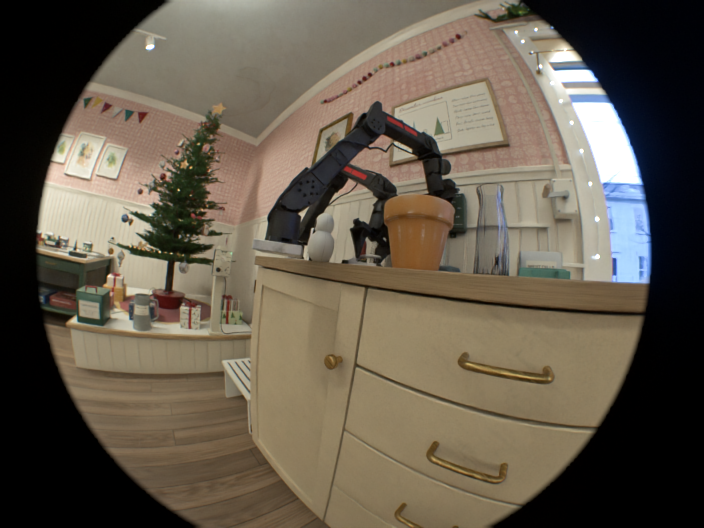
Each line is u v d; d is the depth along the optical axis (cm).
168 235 133.9
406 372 26.1
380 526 18.0
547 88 37.6
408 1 65.1
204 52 103.9
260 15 79.8
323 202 79.5
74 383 30.5
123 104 116.0
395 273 29.0
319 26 95.5
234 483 37.8
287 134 193.6
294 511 32.4
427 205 31.7
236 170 256.4
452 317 23.4
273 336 54.3
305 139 160.4
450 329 23.2
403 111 90.0
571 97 36.5
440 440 19.5
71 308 66.8
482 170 60.3
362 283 33.0
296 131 178.6
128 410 44.3
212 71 130.2
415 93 86.7
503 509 8.0
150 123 153.4
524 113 48.1
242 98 178.7
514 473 10.5
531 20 31.3
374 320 31.7
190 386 87.6
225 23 79.7
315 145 145.9
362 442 28.0
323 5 76.1
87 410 25.6
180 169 140.3
